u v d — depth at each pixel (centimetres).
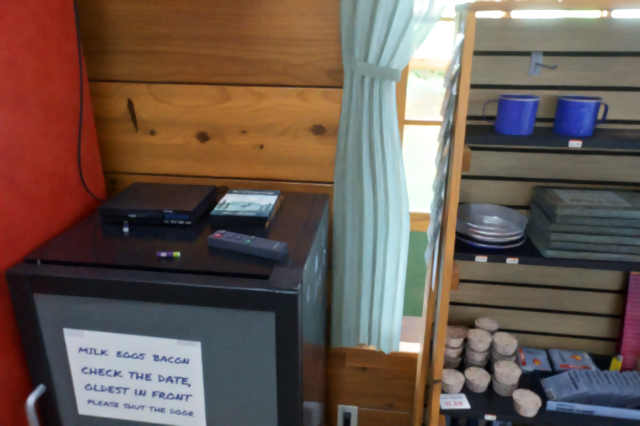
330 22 128.9
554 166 122.6
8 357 98.3
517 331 142.5
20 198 98.9
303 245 103.7
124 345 96.3
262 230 111.1
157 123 145.4
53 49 106.4
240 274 92.3
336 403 175.5
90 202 122.9
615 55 113.1
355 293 150.2
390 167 135.6
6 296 96.7
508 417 117.7
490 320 137.4
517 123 108.7
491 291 137.4
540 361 134.6
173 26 134.5
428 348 138.9
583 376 123.1
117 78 141.9
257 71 136.0
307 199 131.0
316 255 111.7
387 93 127.4
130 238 106.4
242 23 131.9
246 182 148.6
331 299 153.4
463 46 99.1
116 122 146.9
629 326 128.7
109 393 101.4
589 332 138.1
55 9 106.5
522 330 142.1
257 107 139.7
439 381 114.5
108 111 146.0
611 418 117.5
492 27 112.9
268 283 88.0
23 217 100.0
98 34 138.0
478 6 96.5
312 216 119.3
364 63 124.5
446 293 109.9
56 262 96.6
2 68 92.6
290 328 89.2
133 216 113.0
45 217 106.6
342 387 172.5
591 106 105.8
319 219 117.6
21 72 97.4
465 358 132.4
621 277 131.0
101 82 143.0
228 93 139.3
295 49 132.5
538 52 114.1
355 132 132.2
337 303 152.7
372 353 160.6
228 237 101.9
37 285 93.0
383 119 131.0
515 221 123.0
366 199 139.7
